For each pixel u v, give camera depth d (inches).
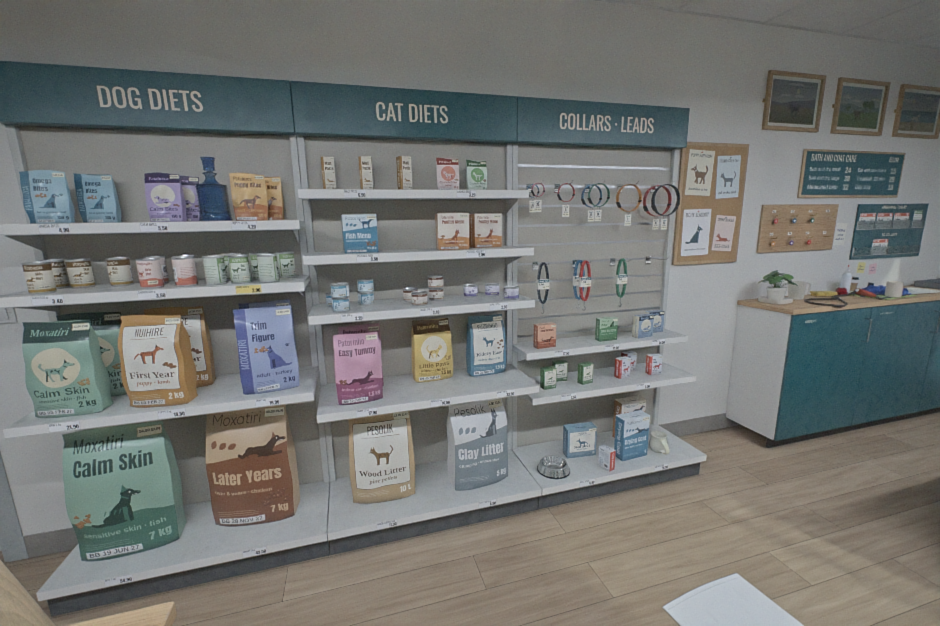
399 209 78.06
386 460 75.12
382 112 71.28
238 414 70.74
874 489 86.11
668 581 65.03
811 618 58.47
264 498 70.55
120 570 62.48
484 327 82.00
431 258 70.18
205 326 68.76
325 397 73.67
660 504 82.92
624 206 91.10
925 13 90.06
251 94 65.54
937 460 95.93
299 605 62.24
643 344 89.65
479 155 80.29
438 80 76.57
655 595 62.62
